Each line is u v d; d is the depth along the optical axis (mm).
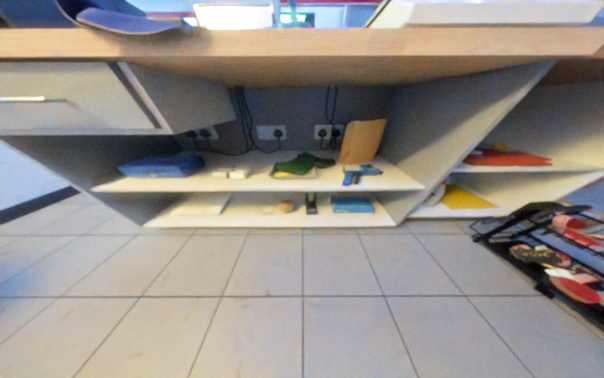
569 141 614
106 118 327
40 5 252
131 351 402
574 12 218
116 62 269
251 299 508
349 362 384
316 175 576
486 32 223
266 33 223
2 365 381
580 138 590
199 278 570
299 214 780
